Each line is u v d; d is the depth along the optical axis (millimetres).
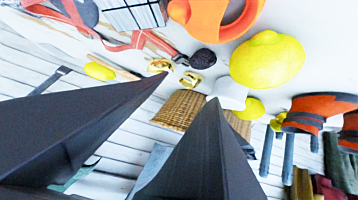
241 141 210
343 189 793
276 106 308
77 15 209
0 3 199
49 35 328
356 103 179
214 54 189
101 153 490
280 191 733
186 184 51
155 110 613
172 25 170
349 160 883
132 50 268
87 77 543
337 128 1162
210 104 84
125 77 390
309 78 184
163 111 358
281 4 110
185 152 69
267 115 389
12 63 474
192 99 363
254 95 289
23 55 488
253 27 138
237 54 135
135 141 543
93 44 298
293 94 236
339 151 908
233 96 209
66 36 302
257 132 799
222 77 241
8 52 475
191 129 82
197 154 58
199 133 70
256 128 812
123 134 532
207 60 178
